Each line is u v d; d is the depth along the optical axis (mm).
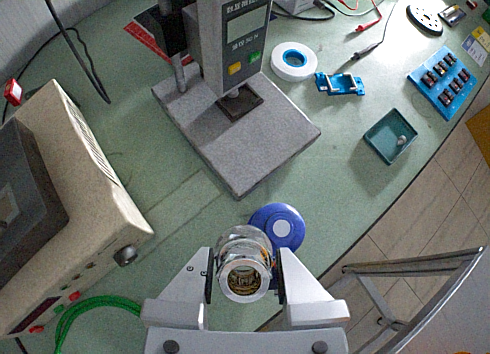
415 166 474
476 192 1357
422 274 623
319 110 486
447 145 1422
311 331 102
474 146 1451
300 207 433
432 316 378
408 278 1185
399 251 1219
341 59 527
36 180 237
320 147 465
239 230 168
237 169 406
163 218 409
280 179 443
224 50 268
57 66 471
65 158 294
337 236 425
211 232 410
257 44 298
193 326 109
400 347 363
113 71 475
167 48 310
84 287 333
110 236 276
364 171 461
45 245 261
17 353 298
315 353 93
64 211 269
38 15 411
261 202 430
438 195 1323
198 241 405
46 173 276
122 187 387
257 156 414
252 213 424
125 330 352
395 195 454
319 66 515
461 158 1410
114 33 504
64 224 266
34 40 454
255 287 136
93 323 348
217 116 427
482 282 400
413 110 511
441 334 368
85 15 520
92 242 271
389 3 617
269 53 513
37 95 314
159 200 416
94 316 352
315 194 441
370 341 973
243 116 430
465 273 412
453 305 385
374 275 891
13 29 379
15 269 235
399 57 552
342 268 1154
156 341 93
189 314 111
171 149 441
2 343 296
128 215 299
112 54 487
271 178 442
